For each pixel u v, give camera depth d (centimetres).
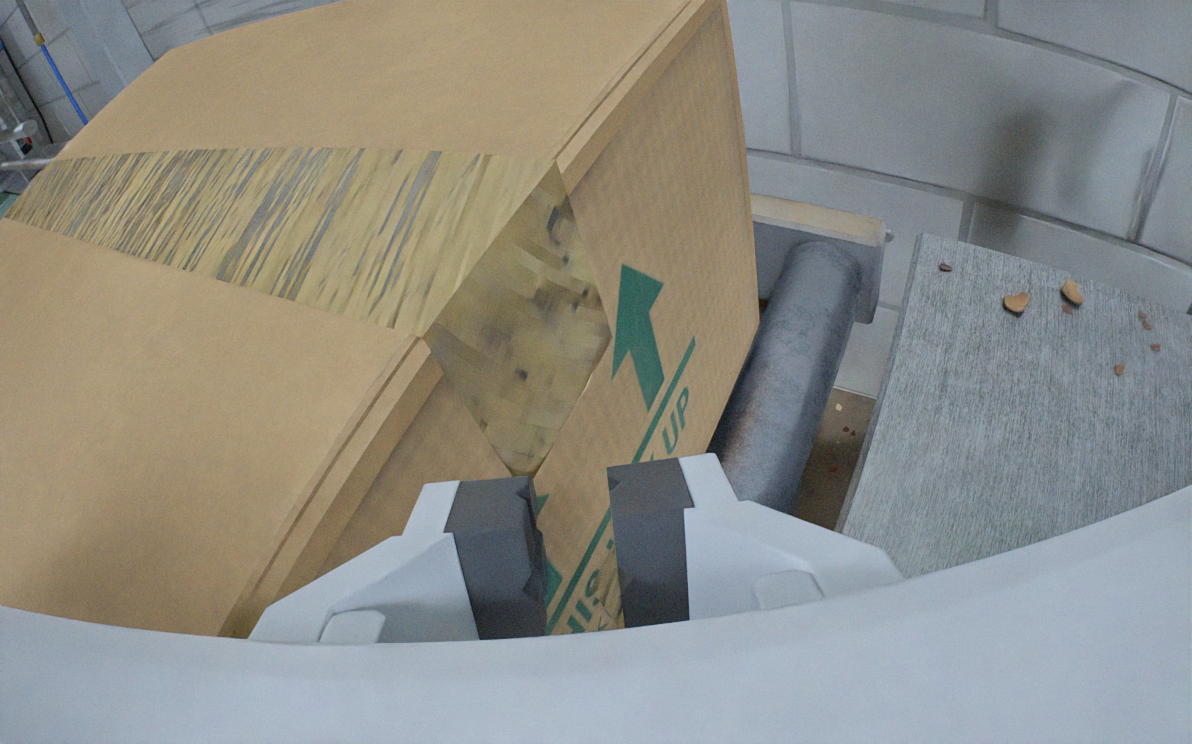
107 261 17.5
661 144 18.4
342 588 6.3
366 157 16.1
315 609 5.9
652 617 8.0
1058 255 62.1
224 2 89.4
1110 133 47.2
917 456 28.1
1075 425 26.6
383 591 6.6
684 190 20.7
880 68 57.5
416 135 16.2
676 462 8.8
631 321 19.5
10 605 10.0
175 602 9.3
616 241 17.4
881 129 63.2
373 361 11.6
